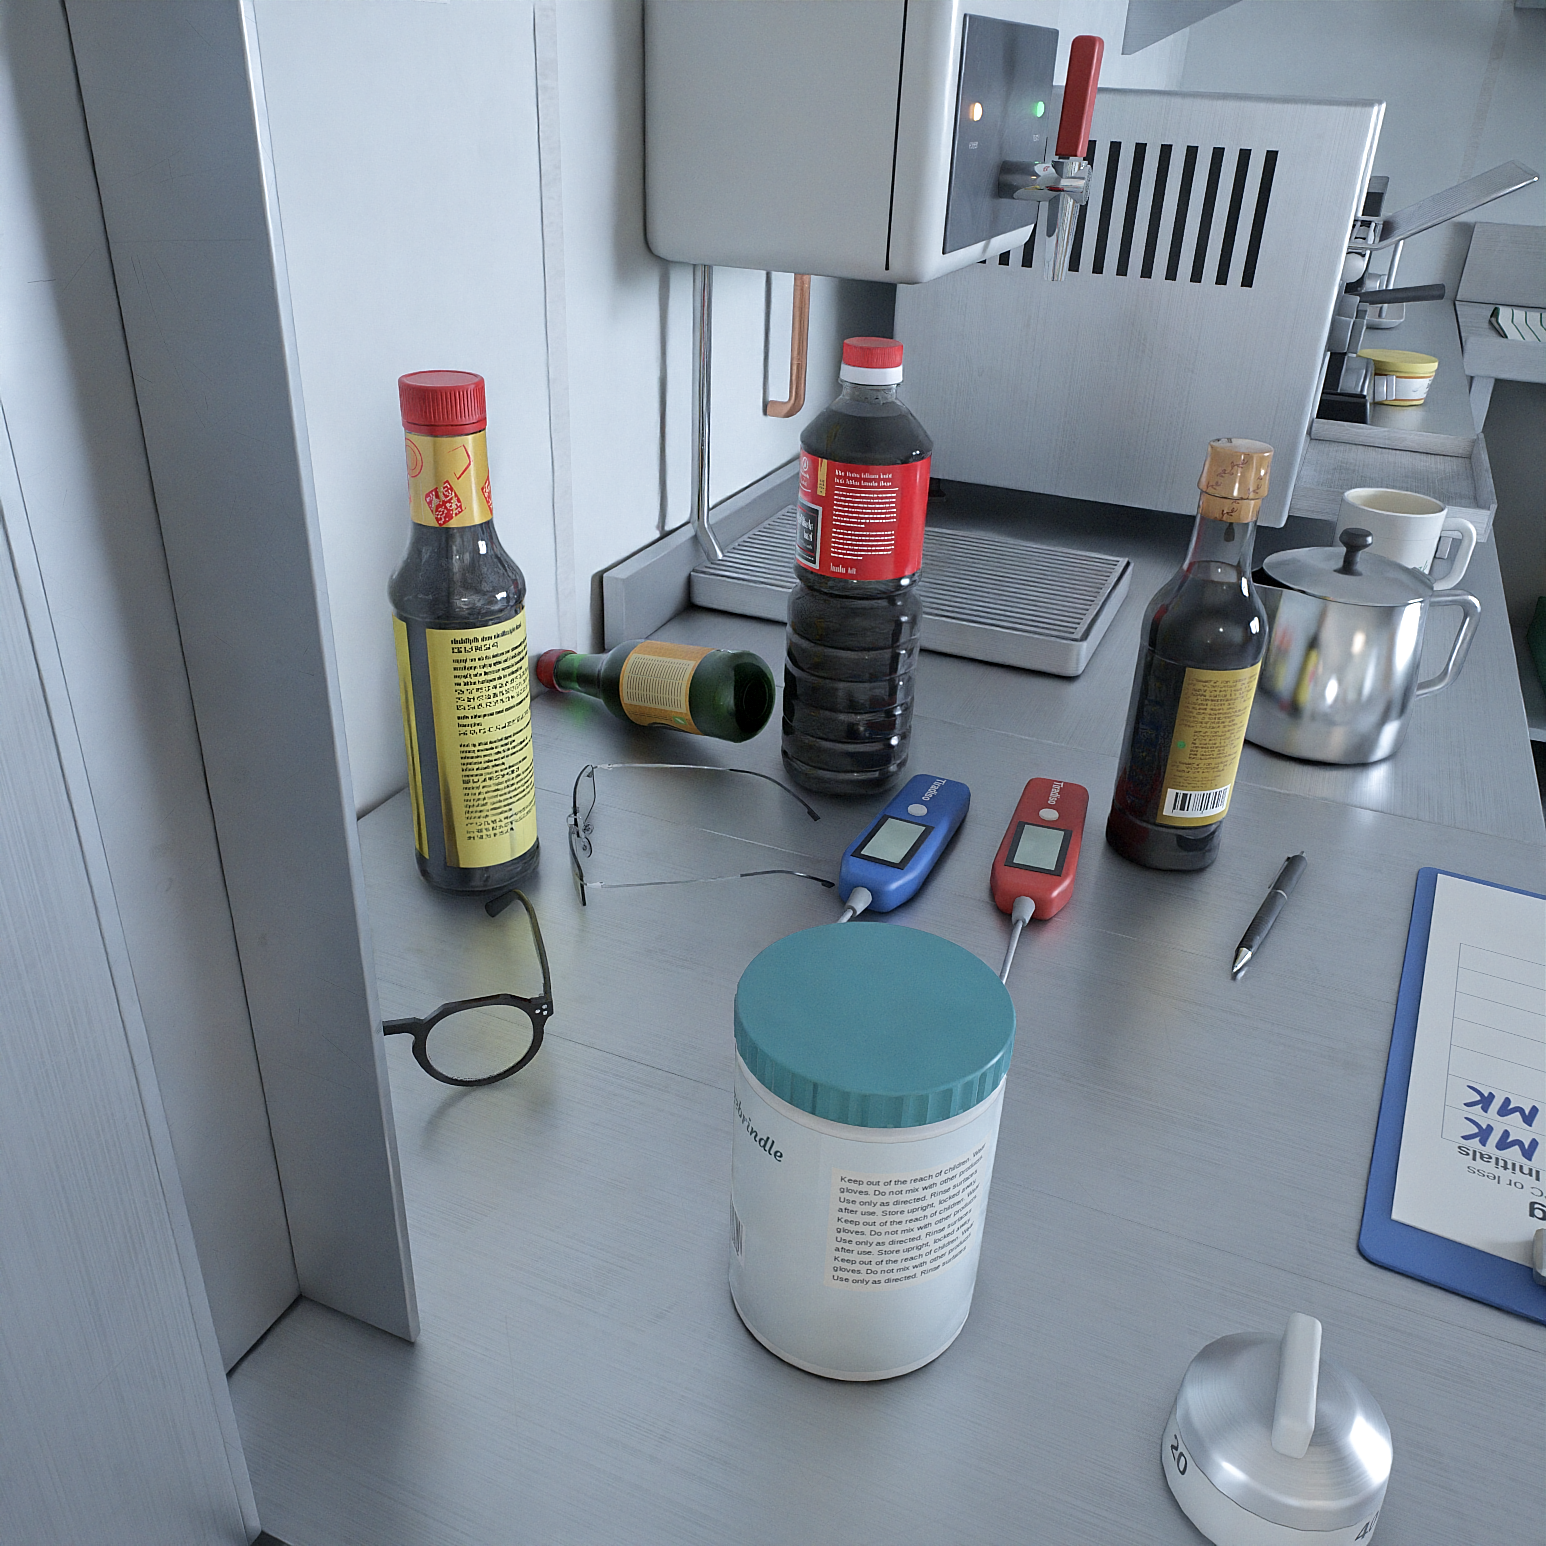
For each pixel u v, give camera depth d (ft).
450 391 1.972
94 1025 0.971
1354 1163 1.846
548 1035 2.023
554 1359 1.520
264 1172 1.464
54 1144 0.961
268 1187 1.476
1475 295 9.530
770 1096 1.377
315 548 1.088
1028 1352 1.552
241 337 1.020
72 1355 1.023
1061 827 2.510
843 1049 1.359
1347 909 2.417
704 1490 1.388
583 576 3.228
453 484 2.037
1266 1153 1.857
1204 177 3.813
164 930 1.247
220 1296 1.440
